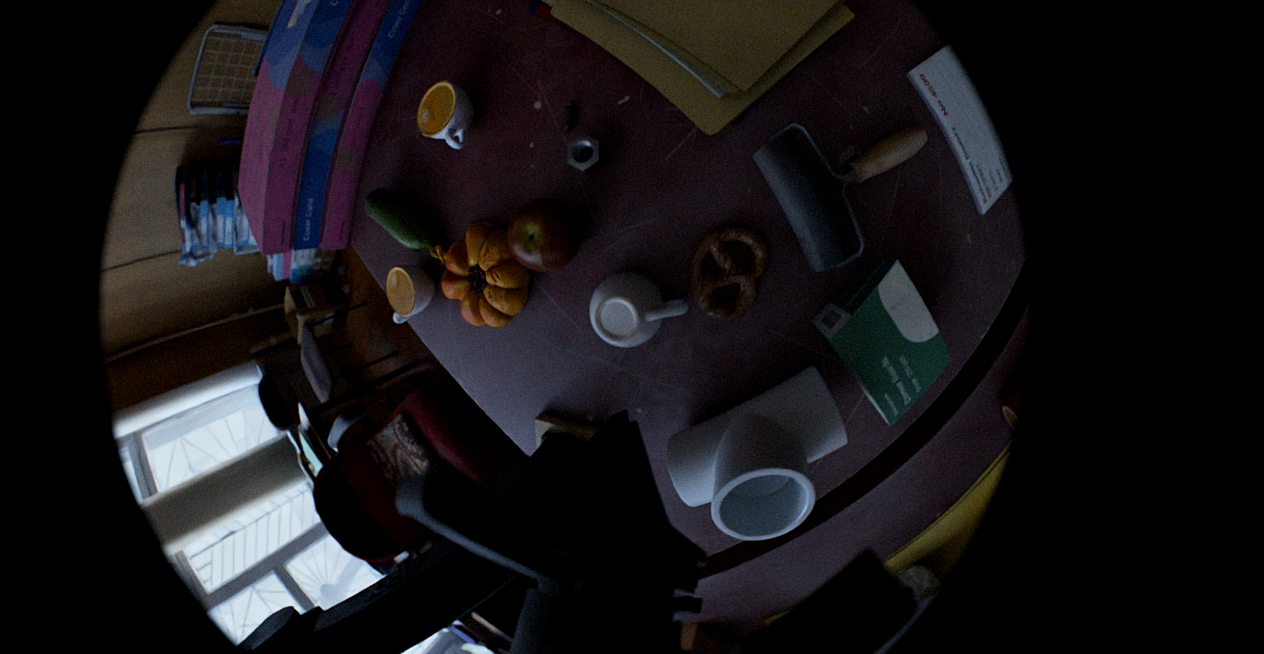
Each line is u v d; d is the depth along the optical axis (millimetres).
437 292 387
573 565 80
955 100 81
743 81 166
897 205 155
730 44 163
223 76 618
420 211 371
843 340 165
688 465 223
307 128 281
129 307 640
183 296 1091
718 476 180
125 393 555
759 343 239
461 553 180
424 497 61
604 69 237
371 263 446
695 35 171
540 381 347
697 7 162
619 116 245
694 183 234
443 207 353
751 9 144
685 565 99
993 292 103
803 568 229
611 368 306
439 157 340
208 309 1352
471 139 315
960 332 135
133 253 583
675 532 105
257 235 316
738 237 218
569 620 65
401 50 329
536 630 65
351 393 1303
